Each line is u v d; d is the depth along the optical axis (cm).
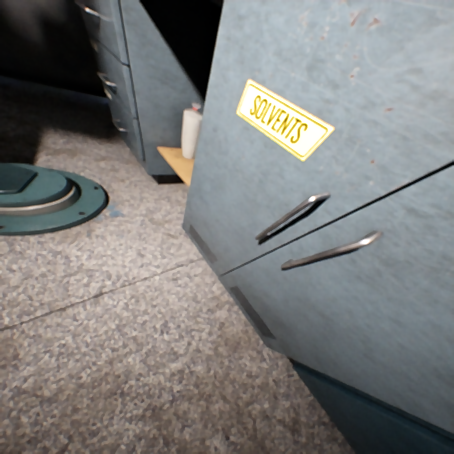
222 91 24.5
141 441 40.3
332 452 50.8
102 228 72.8
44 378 41.5
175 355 53.1
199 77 60.6
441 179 12.1
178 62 54.2
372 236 15.1
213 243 53.4
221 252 51.3
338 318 25.4
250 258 38.8
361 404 35.9
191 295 67.1
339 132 15.6
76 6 104.8
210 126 30.0
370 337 22.3
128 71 52.1
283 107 18.6
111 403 42.5
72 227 68.3
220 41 21.3
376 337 21.6
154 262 70.8
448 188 12.0
